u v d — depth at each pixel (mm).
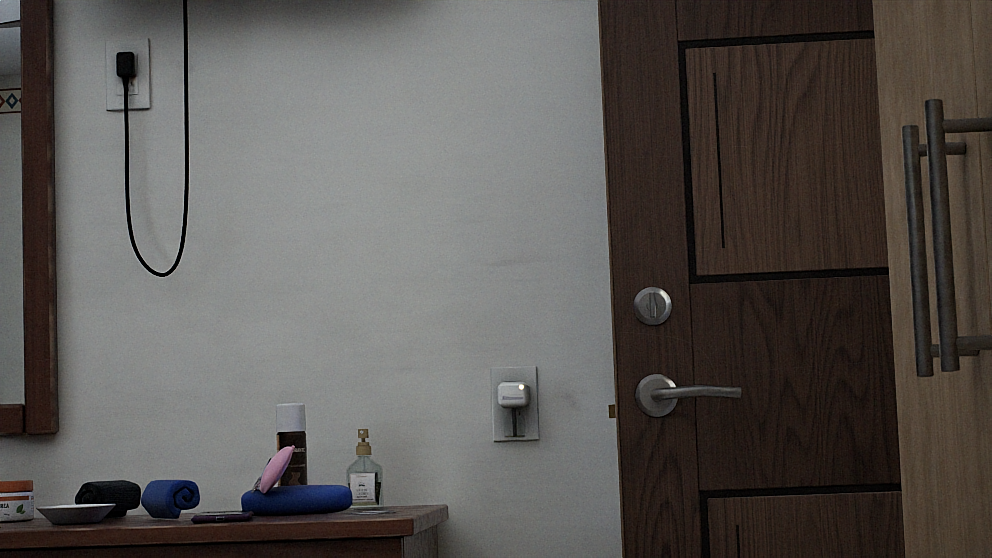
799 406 2466
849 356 2466
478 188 2686
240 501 2669
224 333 2694
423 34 2714
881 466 2449
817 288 2479
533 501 2636
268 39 2732
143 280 2711
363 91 2713
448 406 2659
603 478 2632
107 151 2734
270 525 2192
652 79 2527
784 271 2486
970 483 1114
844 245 2481
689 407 2480
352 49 2720
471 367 2662
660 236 2506
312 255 2695
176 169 2723
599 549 2623
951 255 995
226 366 2689
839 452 2456
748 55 2518
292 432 2541
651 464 2478
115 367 2702
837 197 2488
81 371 2705
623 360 2494
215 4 2743
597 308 2656
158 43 2744
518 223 2677
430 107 2703
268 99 2723
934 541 1253
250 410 2680
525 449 2644
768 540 2454
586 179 2675
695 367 2485
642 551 2468
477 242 2679
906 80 1285
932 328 1225
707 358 2484
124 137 2734
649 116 2523
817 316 2476
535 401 2644
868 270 2478
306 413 2674
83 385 2703
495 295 2669
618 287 2505
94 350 2706
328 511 2411
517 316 2664
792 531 2452
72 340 2710
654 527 2469
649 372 2490
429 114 2702
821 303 2477
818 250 2484
